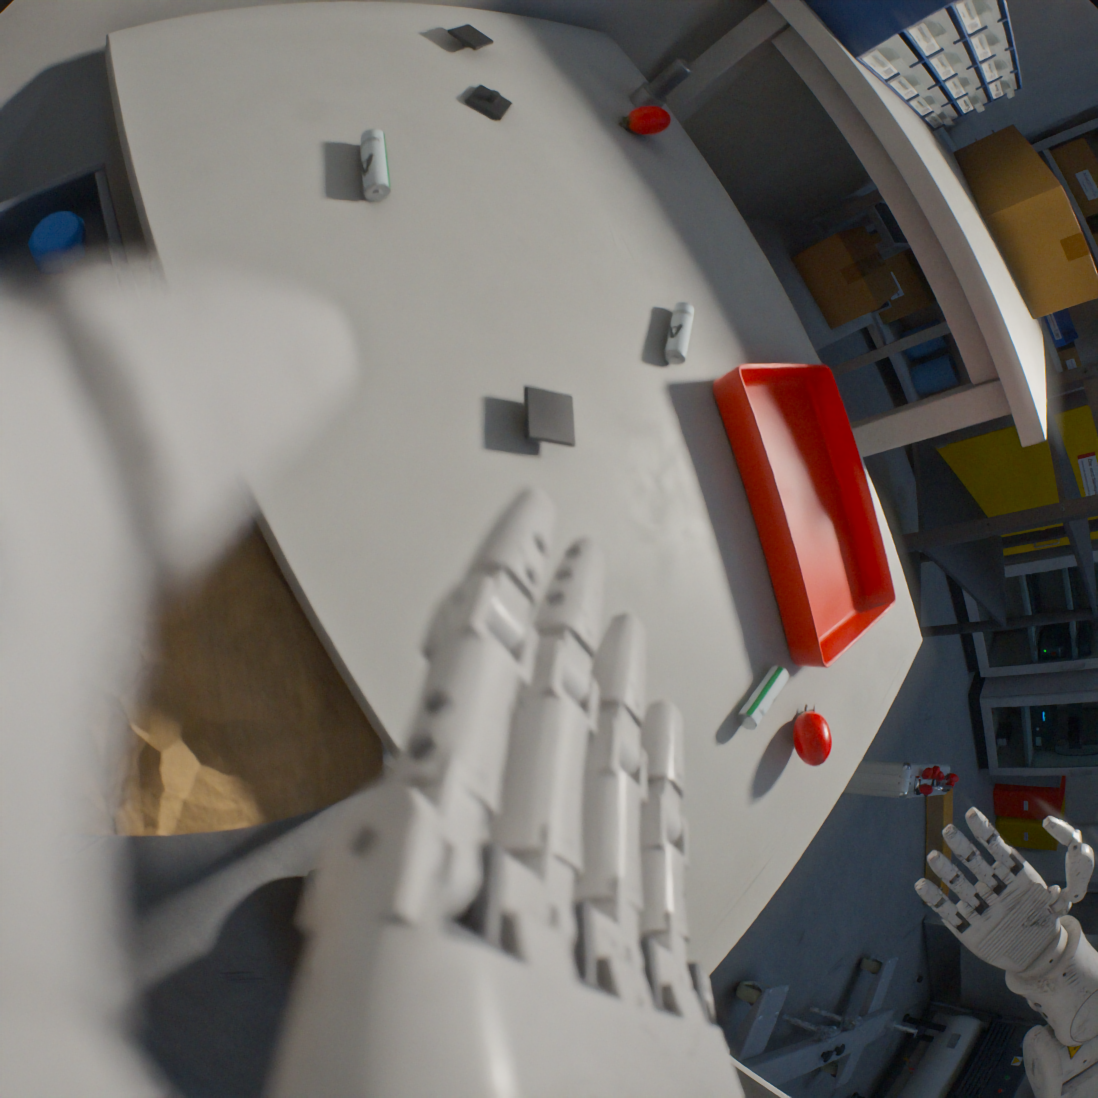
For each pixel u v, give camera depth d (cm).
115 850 62.7
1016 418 43.0
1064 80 68.6
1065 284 62.8
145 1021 55.8
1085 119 103.2
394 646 23.8
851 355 214.3
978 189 66.3
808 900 148.1
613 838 8.8
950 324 47.0
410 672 24.0
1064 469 98.1
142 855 65.1
